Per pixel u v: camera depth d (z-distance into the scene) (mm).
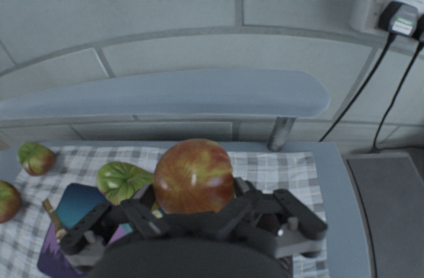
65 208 245
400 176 260
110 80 215
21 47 217
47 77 290
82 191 269
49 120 421
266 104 170
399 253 166
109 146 343
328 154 302
